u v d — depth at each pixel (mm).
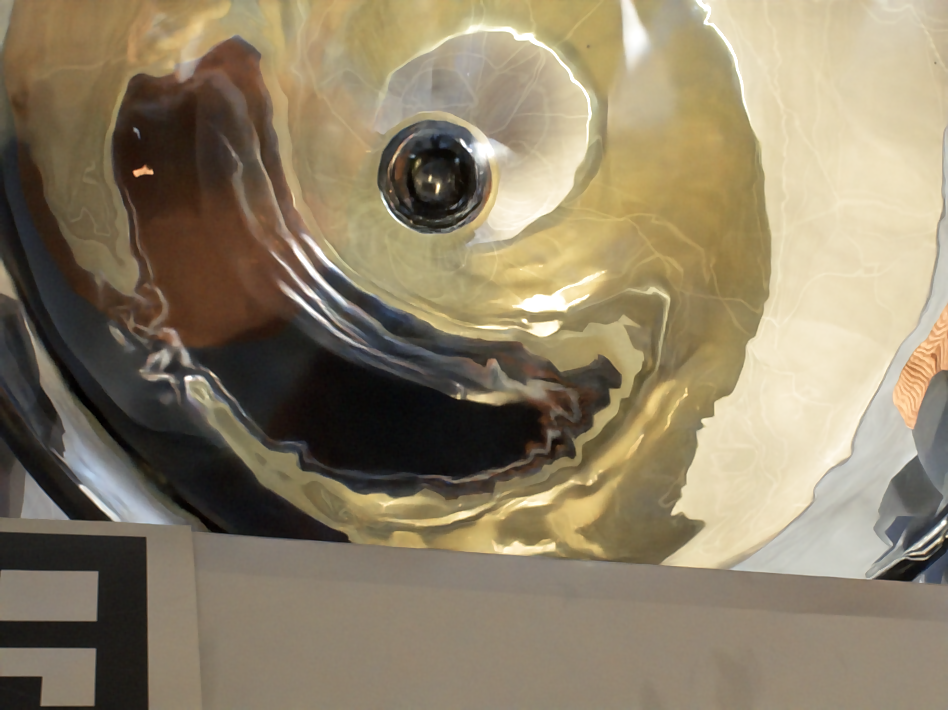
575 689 81
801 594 91
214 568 86
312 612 84
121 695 76
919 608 90
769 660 84
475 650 83
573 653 83
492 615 85
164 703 76
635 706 80
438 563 90
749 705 81
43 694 76
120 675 78
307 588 85
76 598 82
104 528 89
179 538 89
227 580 85
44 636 79
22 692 76
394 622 84
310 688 79
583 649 84
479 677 81
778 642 86
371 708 78
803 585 92
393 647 82
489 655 82
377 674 80
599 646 84
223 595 84
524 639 84
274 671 80
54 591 82
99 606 82
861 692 83
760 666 84
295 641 82
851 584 93
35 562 84
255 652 81
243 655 80
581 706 80
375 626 83
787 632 87
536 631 84
